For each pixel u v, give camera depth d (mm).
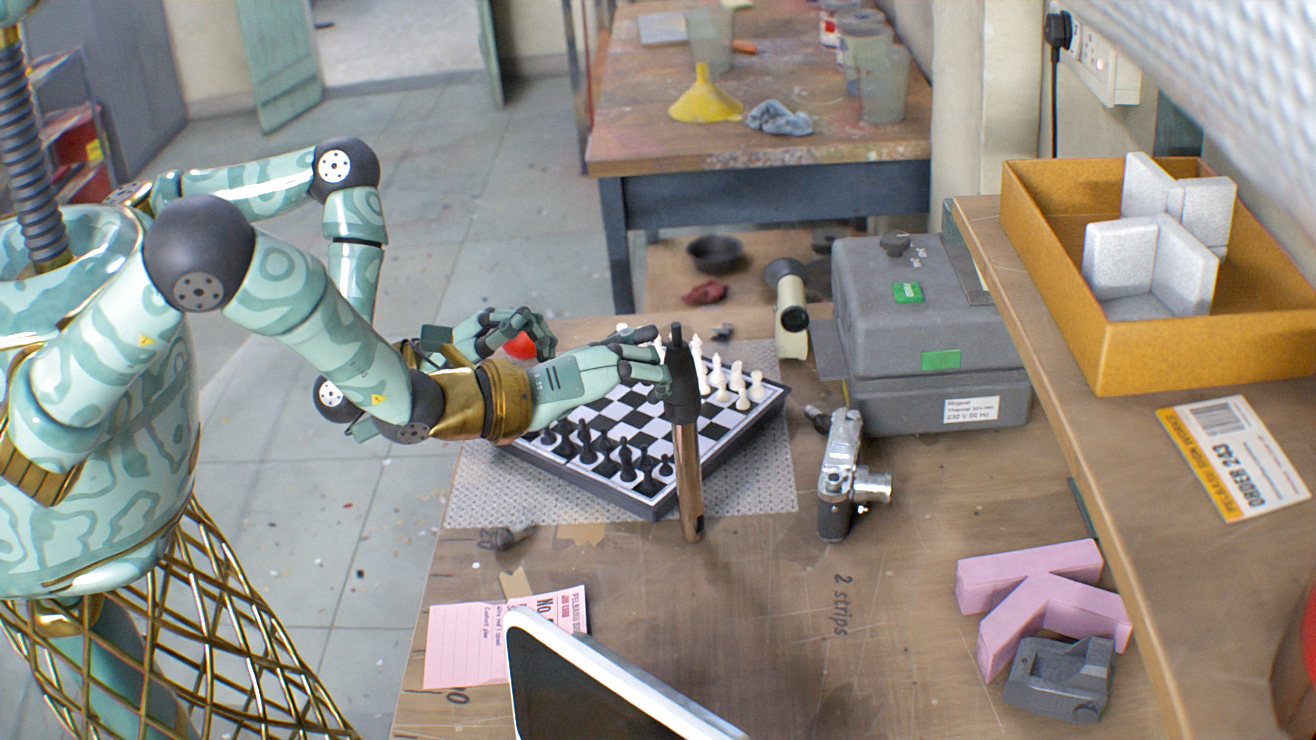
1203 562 458
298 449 2575
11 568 810
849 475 1004
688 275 2693
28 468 653
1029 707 794
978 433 1134
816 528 1035
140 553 878
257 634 2038
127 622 1050
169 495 882
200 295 597
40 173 758
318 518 2345
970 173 1409
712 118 1814
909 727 818
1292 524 465
